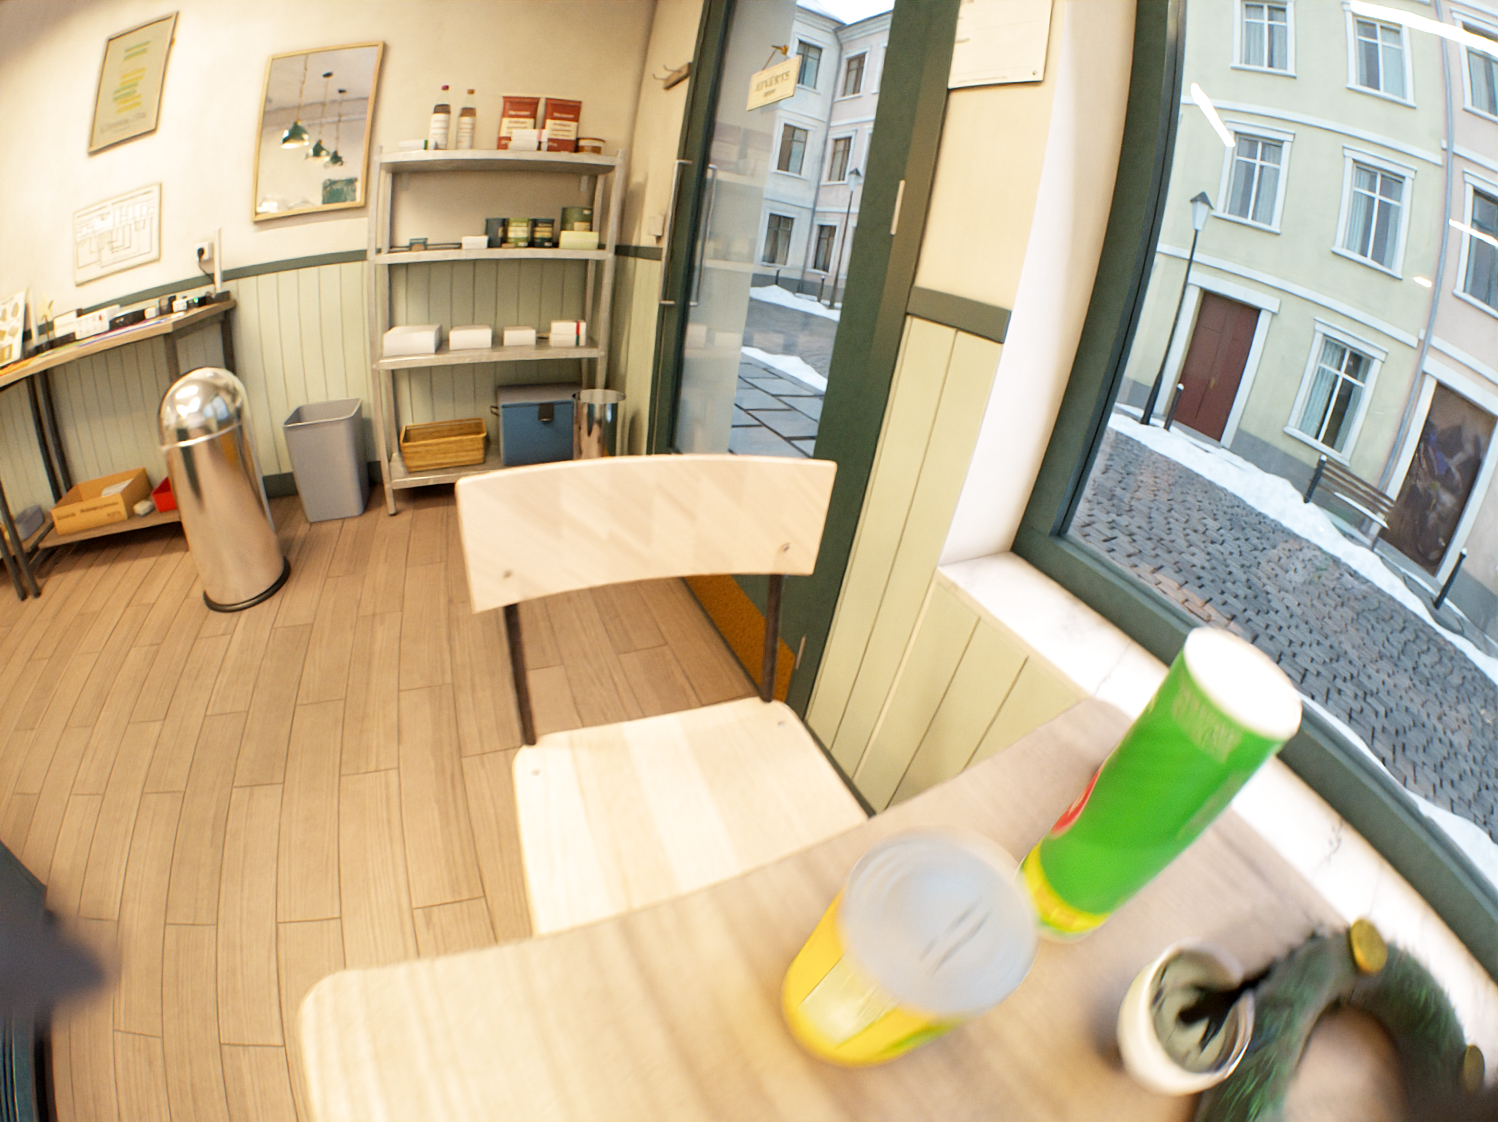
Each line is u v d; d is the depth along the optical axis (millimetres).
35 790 410
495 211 1764
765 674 738
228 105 918
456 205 1673
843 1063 173
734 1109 150
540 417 2000
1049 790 329
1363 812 351
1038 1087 154
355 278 1607
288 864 693
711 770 640
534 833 516
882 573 913
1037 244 577
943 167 652
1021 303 616
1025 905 160
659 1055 168
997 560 850
